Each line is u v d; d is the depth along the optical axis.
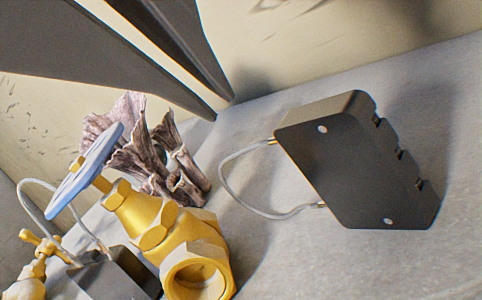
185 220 0.200
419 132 0.173
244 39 0.343
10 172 2.304
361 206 0.151
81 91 0.704
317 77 0.311
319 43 0.287
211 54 0.110
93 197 1.227
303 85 0.316
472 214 0.123
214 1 0.337
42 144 1.214
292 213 0.196
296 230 0.192
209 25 0.363
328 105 0.139
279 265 0.183
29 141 1.318
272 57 0.334
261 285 0.181
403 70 0.219
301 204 0.205
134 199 0.202
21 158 1.676
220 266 0.183
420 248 0.130
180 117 0.523
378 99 0.219
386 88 0.220
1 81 1.038
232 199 0.266
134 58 0.100
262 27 0.318
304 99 0.295
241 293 0.188
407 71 0.215
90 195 1.237
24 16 0.083
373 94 0.227
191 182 0.312
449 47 0.200
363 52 0.263
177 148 0.299
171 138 0.306
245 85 0.386
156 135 0.308
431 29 0.216
